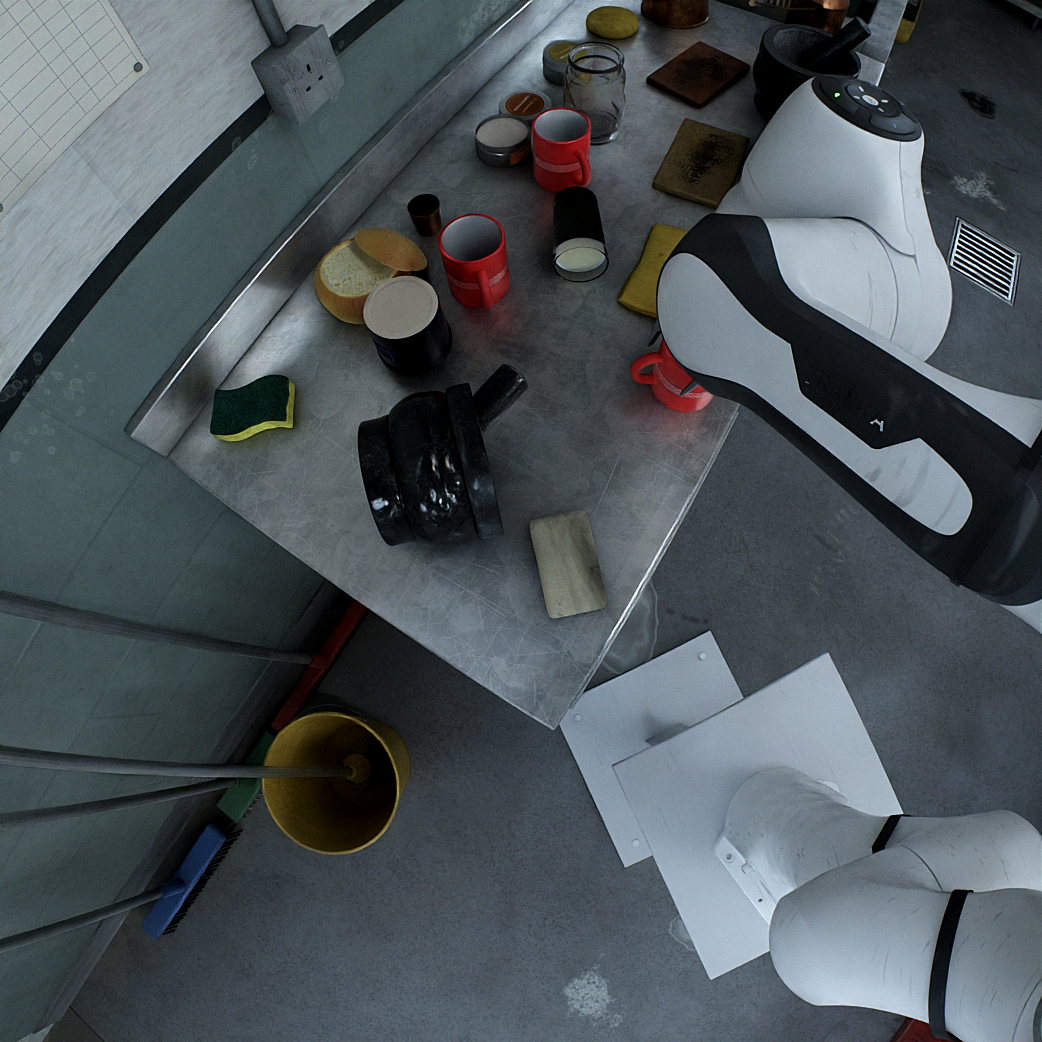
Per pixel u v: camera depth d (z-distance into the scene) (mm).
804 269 254
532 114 844
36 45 357
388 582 653
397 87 767
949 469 170
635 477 655
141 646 921
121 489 724
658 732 1348
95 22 386
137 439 680
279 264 744
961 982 221
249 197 664
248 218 682
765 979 1112
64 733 825
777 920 365
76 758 662
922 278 262
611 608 613
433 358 693
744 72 843
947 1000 224
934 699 1270
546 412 694
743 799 657
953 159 1802
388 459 536
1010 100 1887
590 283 744
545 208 794
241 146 609
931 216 1728
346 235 824
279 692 1508
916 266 262
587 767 1344
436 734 1427
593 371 703
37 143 409
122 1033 1212
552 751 1379
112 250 542
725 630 1416
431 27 745
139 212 545
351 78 686
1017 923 218
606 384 695
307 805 1261
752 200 334
